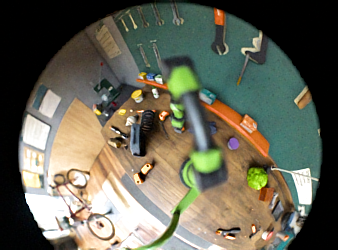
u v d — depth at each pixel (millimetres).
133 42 224
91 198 1506
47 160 459
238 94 265
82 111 874
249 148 432
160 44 220
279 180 289
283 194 243
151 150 539
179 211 296
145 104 651
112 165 1593
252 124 280
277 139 213
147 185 490
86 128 1131
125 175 1485
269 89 115
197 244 938
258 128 300
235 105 331
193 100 134
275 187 302
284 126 139
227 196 396
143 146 555
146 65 438
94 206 1438
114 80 988
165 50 257
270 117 194
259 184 275
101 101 1087
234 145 423
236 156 441
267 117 210
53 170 632
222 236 319
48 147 451
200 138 152
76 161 1215
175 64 107
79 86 552
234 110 362
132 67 570
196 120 144
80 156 1276
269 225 203
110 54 404
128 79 869
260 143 296
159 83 500
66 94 429
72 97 561
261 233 208
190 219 400
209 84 341
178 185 463
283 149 194
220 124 505
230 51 110
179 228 1102
